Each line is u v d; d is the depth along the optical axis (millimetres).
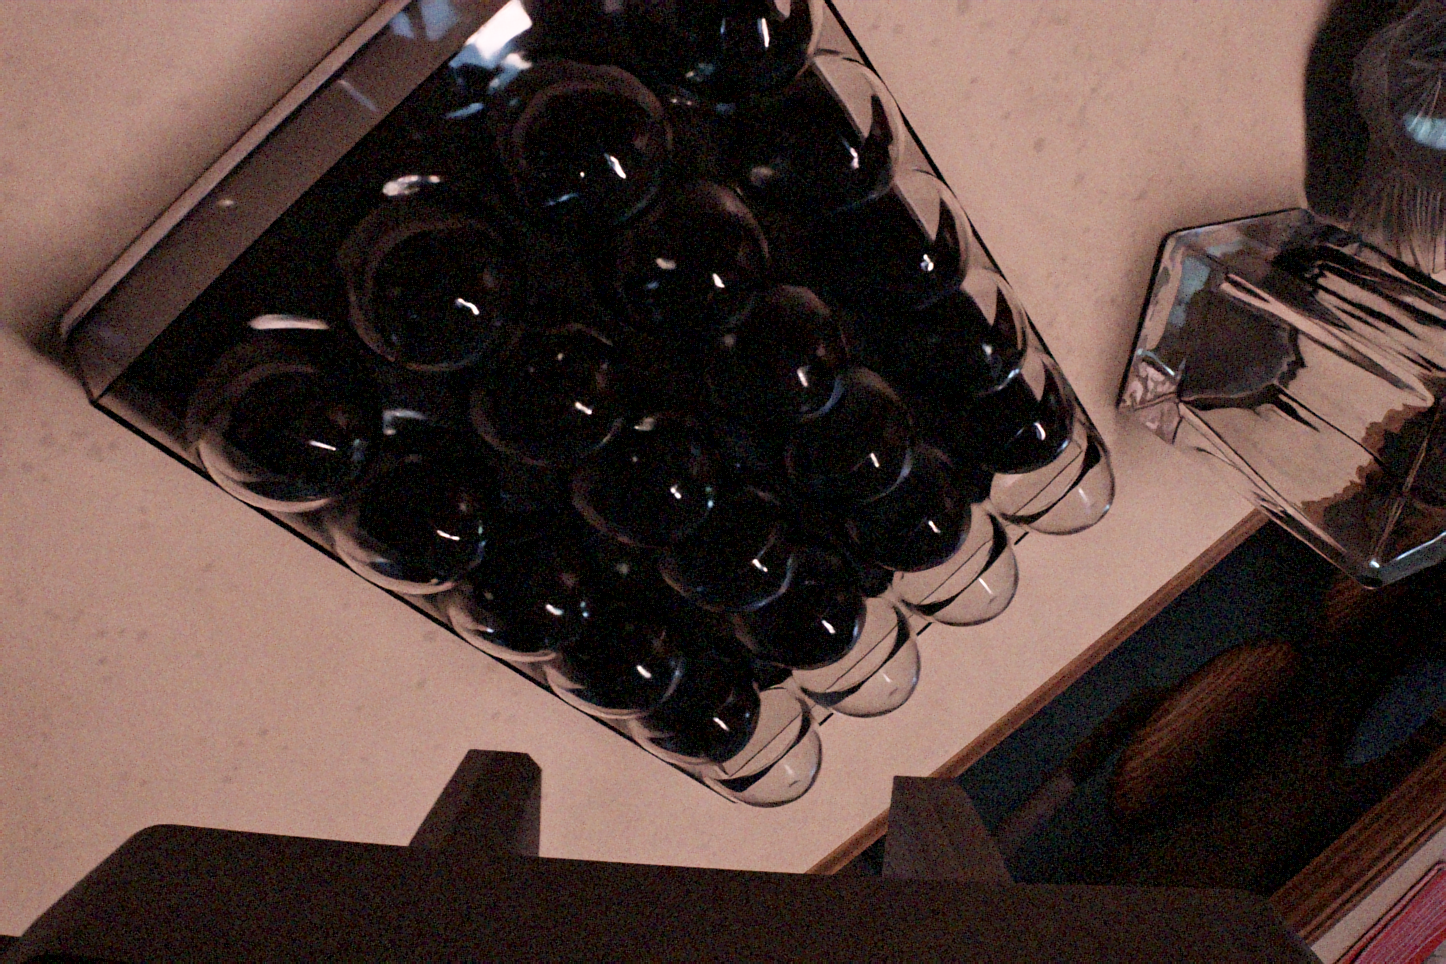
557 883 110
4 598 401
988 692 715
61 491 392
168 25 336
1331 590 1651
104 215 355
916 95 472
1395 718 1981
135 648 436
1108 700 2450
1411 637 1866
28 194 341
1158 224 575
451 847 141
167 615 435
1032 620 697
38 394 373
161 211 363
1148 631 2383
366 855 112
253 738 482
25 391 370
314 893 105
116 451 395
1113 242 567
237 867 108
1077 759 1755
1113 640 753
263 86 358
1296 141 592
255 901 103
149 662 442
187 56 343
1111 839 2811
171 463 407
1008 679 718
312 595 461
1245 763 1757
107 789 461
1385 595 1698
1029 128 507
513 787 163
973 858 147
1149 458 670
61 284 359
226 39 346
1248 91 558
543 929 102
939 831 156
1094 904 111
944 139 489
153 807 476
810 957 101
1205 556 754
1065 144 521
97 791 459
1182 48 524
